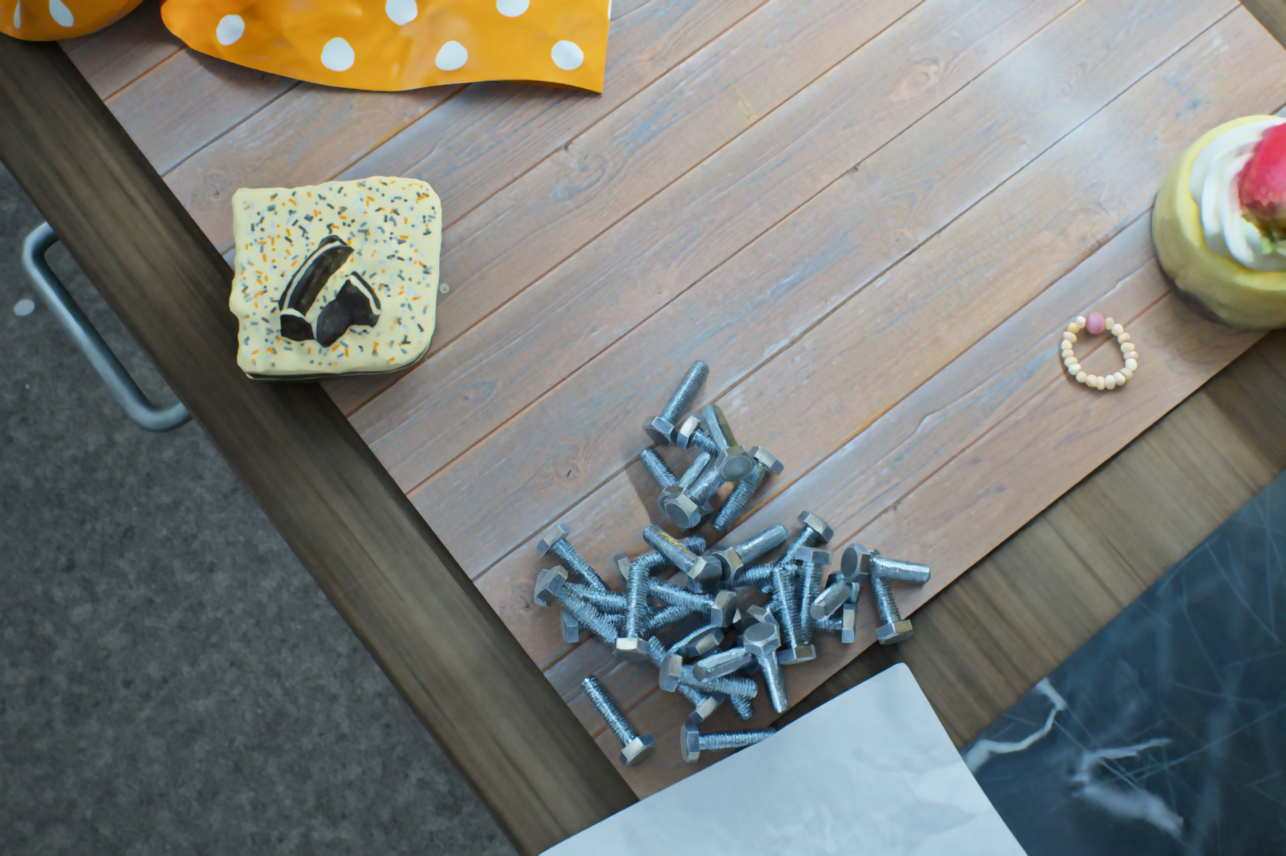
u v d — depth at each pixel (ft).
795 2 2.975
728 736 2.658
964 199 2.889
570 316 2.846
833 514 2.766
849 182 2.897
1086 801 2.668
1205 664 2.716
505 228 2.882
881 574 2.692
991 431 2.796
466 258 2.870
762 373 2.821
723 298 2.851
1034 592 2.744
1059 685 2.710
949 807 2.652
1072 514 2.773
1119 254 2.865
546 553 2.730
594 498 2.774
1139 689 2.708
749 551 2.695
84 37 2.968
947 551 2.750
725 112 2.928
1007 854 2.595
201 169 2.910
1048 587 2.746
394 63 2.945
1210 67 2.942
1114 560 2.756
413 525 2.776
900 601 2.732
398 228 2.736
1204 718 2.697
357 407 2.812
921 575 2.715
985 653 2.722
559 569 2.660
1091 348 2.827
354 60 2.938
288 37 2.916
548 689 2.714
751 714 2.670
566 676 2.708
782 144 2.914
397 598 2.749
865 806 2.664
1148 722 2.696
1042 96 2.931
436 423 2.805
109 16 2.786
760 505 2.770
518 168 2.907
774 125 2.922
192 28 2.962
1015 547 2.761
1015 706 2.703
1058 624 2.732
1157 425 2.807
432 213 2.741
